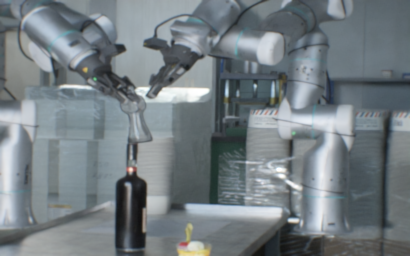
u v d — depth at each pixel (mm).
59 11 2449
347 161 2595
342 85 10230
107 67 2227
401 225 3064
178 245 2042
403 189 3058
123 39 11959
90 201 5877
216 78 9807
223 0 2330
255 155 3170
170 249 2282
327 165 2564
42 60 2341
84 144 5824
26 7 2521
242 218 2860
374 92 10156
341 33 10205
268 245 2955
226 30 2375
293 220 2636
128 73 12203
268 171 3154
